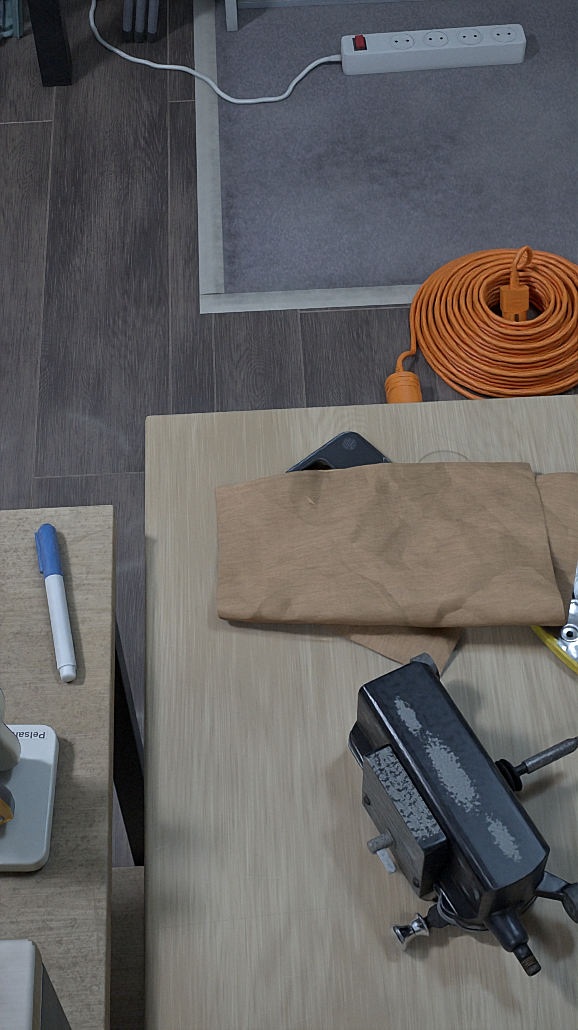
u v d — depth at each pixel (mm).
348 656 1193
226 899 1085
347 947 1064
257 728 1160
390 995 1044
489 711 1164
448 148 2588
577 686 1174
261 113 2645
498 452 1300
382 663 1189
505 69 2698
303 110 2647
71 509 1226
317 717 1164
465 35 2687
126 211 2518
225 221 2501
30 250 2473
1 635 1162
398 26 2769
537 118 2626
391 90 2672
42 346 2358
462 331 2288
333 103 2656
